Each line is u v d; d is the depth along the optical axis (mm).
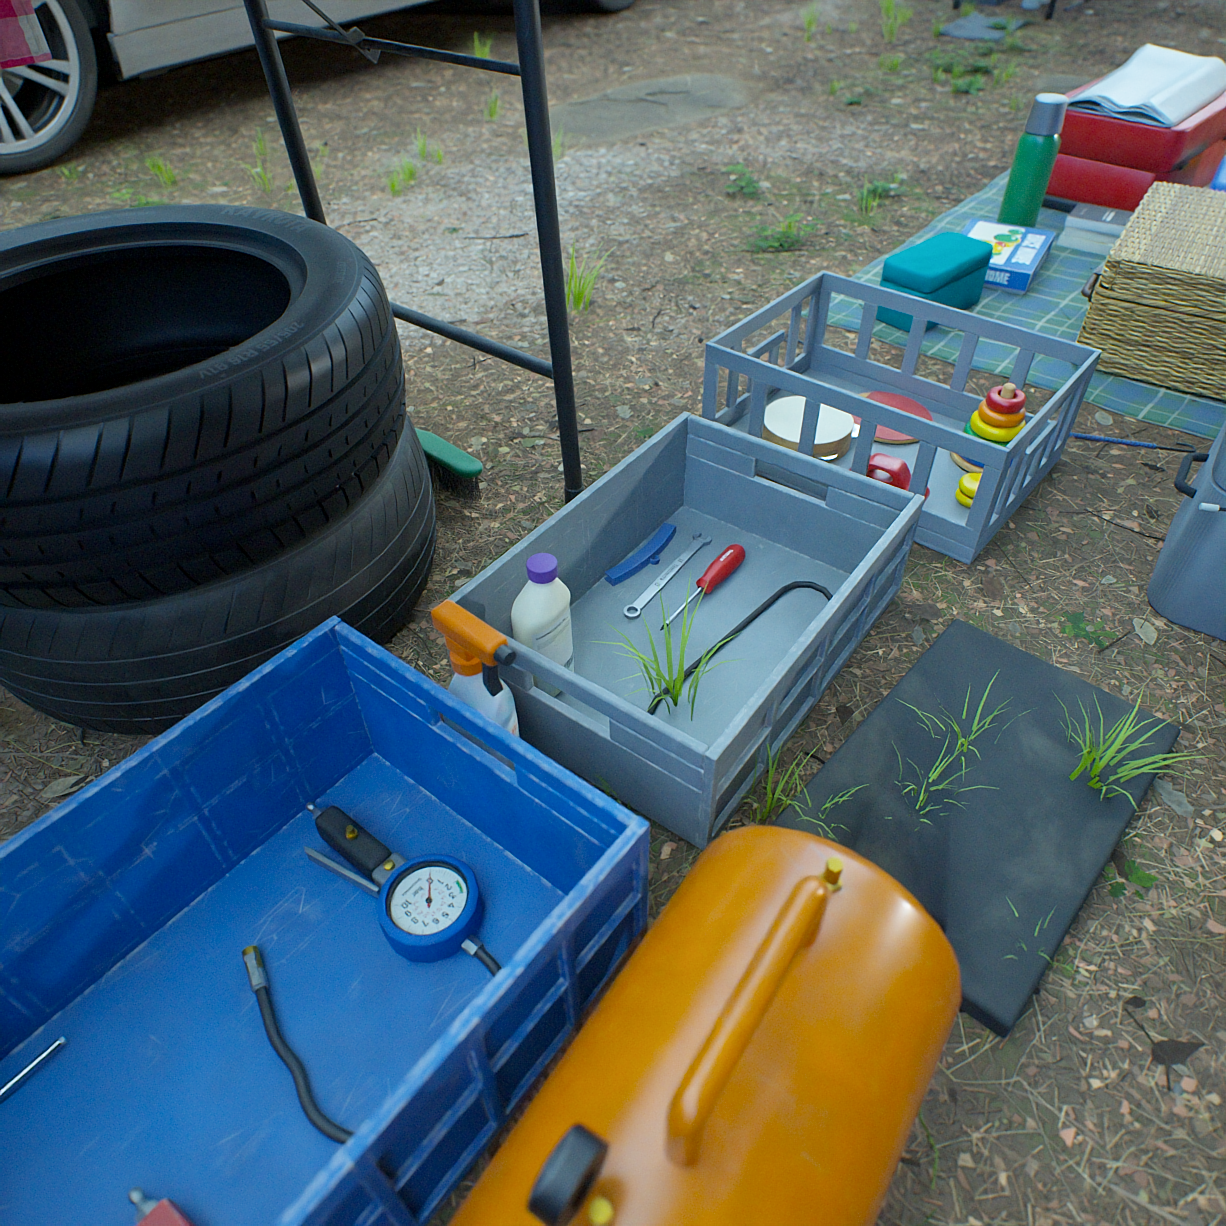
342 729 958
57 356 1244
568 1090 568
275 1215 692
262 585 959
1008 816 924
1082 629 1161
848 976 591
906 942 619
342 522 1019
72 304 1228
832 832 914
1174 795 973
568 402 1248
